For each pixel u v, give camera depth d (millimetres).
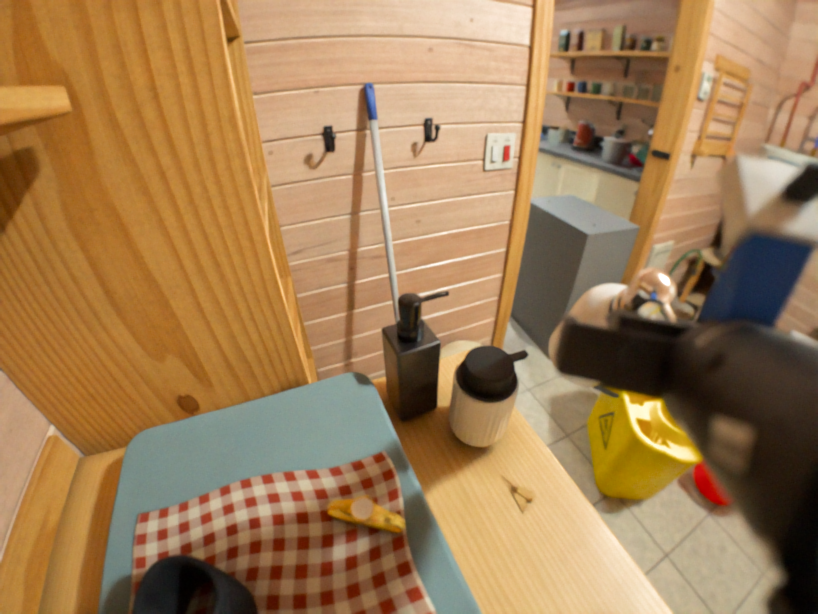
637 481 991
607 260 1444
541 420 1444
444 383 504
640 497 1059
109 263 299
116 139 246
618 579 264
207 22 227
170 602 181
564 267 1508
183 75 242
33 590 220
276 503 278
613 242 1388
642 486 1007
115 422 401
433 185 1023
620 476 1018
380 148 850
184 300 355
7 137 199
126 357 360
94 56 203
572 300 1524
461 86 877
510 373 343
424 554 242
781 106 1455
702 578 805
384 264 1118
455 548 311
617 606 243
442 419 450
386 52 760
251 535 253
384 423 353
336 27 688
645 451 895
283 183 853
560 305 1590
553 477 368
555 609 252
